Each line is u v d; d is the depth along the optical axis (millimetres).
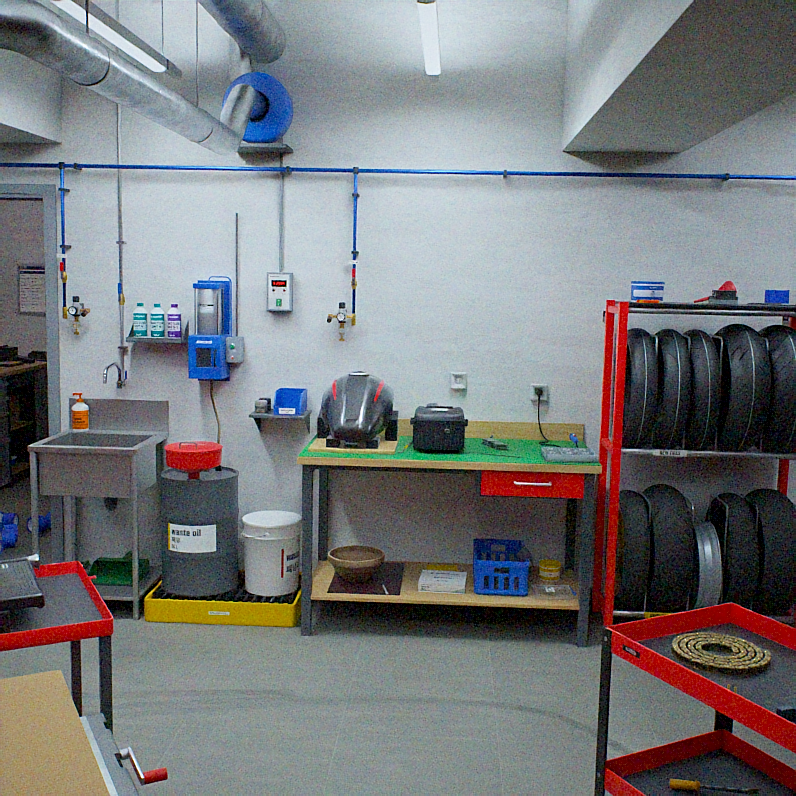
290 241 4975
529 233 4906
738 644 2245
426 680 4098
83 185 4995
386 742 3549
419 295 4974
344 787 3233
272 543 4727
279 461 5122
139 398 5120
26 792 1550
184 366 5085
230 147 3982
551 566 4813
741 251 4862
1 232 8483
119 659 4248
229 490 4757
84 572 2811
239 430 5113
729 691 1920
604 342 4830
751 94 3268
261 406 4885
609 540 4553
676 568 4442
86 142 4967
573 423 4995
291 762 3390
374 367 5033
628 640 2186
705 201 4841
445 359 5008
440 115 4857
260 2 4214
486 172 4806
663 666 2087
